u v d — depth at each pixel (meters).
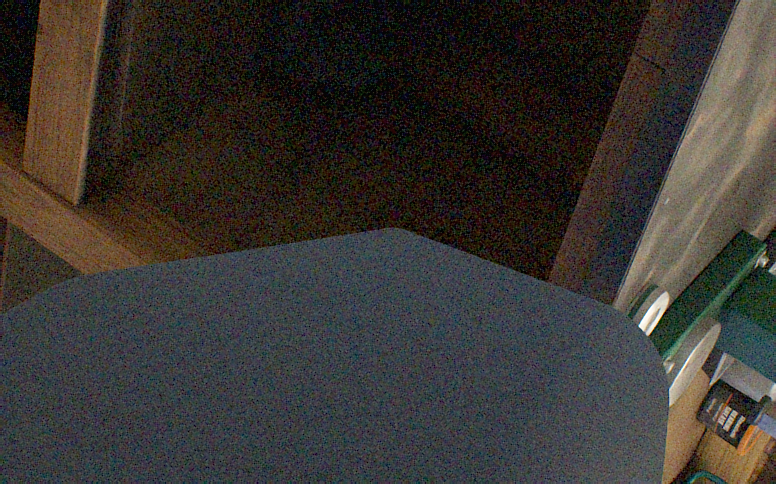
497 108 2.910
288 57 2.775
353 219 2.801
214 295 0.092
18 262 2.718
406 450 0.078
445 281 0.101
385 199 2.841
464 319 0.095
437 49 2.945
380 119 2.953
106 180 2.617
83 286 0.090
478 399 0.085
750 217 2.466
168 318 0.088
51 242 2.637
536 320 0.097
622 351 0.097
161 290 0.092
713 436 3.165
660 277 2.207
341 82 2.797
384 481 0.074
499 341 0.093
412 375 0.086
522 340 0.094
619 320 0.101
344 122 2.933
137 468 0.072
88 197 2.605
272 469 0.073
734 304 2.410
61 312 0.086
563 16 2.946
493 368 0.089
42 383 0.078
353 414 0.080
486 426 0.082
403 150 2.917
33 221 2.637
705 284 2.376
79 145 2.516
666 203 2.016
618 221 2.029
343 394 0.082
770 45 2.023
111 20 2.396
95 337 0.084
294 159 2.859
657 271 2.175
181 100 2.626
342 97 2.969
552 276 2.160
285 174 2.835
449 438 0.080
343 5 2.911
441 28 2.926
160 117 2.603
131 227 2.584
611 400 0.091
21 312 0.085
